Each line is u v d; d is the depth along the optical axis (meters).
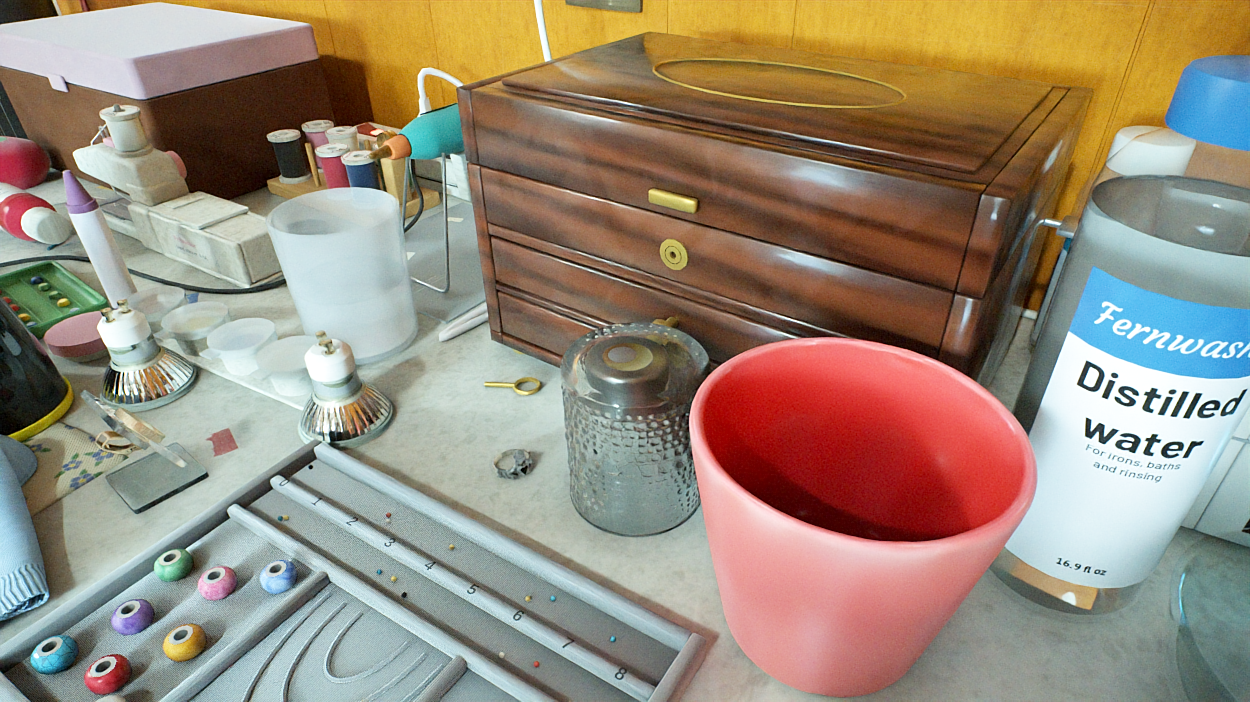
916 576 0.207
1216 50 0.391
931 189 0.256
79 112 0.638
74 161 0.690
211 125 0.625
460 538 0.323
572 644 0.273
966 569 0.211
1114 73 0.419
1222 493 0.309
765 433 0.295
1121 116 0.427
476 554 0.316
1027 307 0.508
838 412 0.295
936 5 0.451
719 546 0.248
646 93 0.343
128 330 0.395
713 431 0.264
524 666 0.272
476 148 0.378
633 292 0.362
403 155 0.465
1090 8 0.411
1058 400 0.255
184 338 0.438
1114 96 0.425
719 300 0.333
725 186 0.303
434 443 0.384
